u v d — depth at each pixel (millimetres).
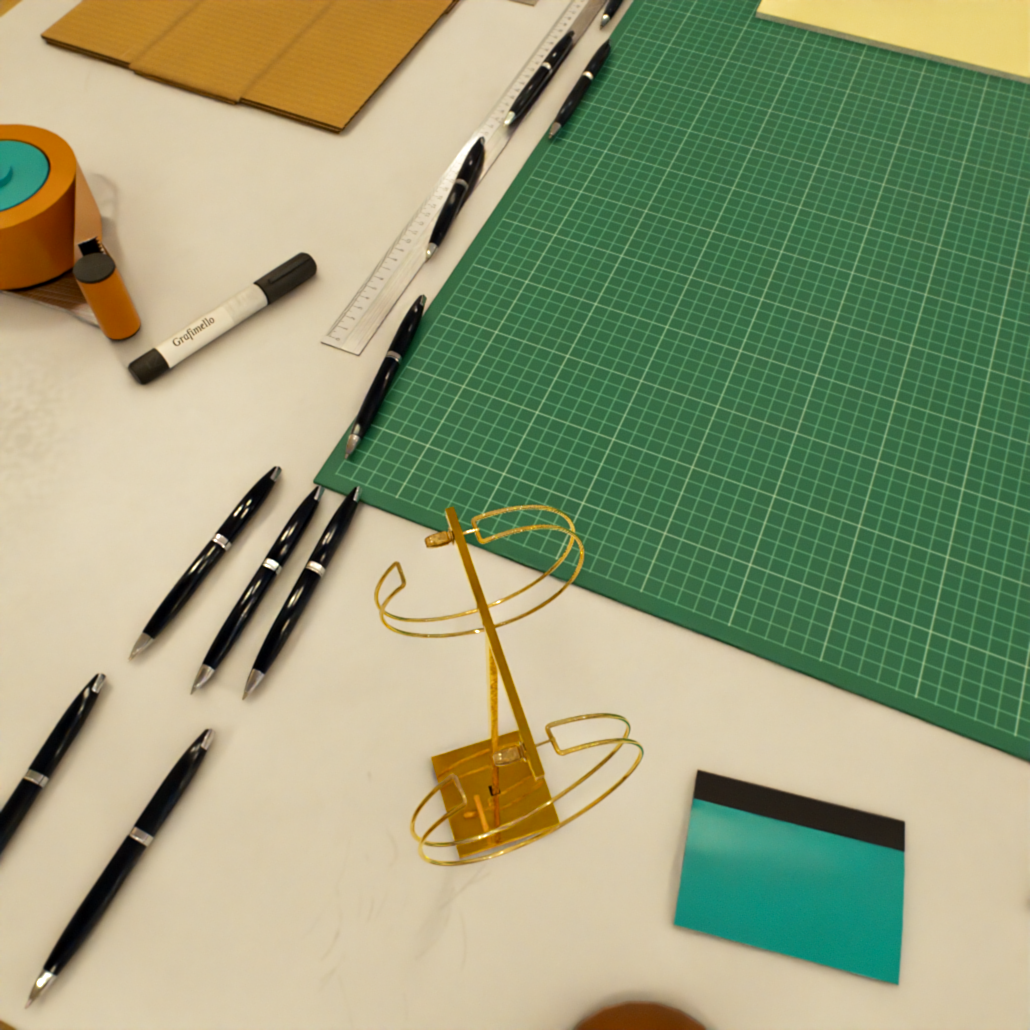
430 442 581
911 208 698
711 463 575
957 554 543
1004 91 775
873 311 643
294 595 515
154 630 506
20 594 526
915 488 567
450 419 590
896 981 425
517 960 431
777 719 493
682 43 805
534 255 668
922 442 585
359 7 819
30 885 446
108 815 463
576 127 743
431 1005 421
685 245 675
